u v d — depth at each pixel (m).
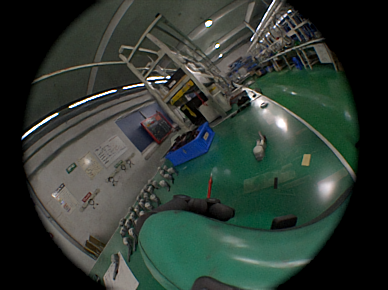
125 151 2.733
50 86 0.724
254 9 1.865
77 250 0.553
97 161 2.027
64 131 1.512
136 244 0.297
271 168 0.233
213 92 1.425
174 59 0.772
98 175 1.912
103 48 1.152
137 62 2.672
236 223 0.187
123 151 2.686
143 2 0.699
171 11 1.407
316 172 0.120
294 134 0.237
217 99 0.948
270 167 0.238
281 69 3.429
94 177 1.815
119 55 0.847
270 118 0.397
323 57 0.675
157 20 0.567
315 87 1.038
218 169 0.411
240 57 8.116
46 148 1.003
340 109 0.446
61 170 1.214
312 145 0.162
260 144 0.290
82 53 0.940
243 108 0.731
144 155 3.162
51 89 0.788
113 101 3.028
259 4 1.679
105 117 2.622
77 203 1.231
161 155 3.651
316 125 0.759
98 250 0.868
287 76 2.395
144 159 3.100
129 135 3.138
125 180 2.385
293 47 1.448
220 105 0.970
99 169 1.989
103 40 1.051
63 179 1.186
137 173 2.730
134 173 2.664
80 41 0.687
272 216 0.142
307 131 0.198
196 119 1.388
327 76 0.782
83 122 2.020
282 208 0.138
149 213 0.063
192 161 0.658
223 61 8.928
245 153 0.366
